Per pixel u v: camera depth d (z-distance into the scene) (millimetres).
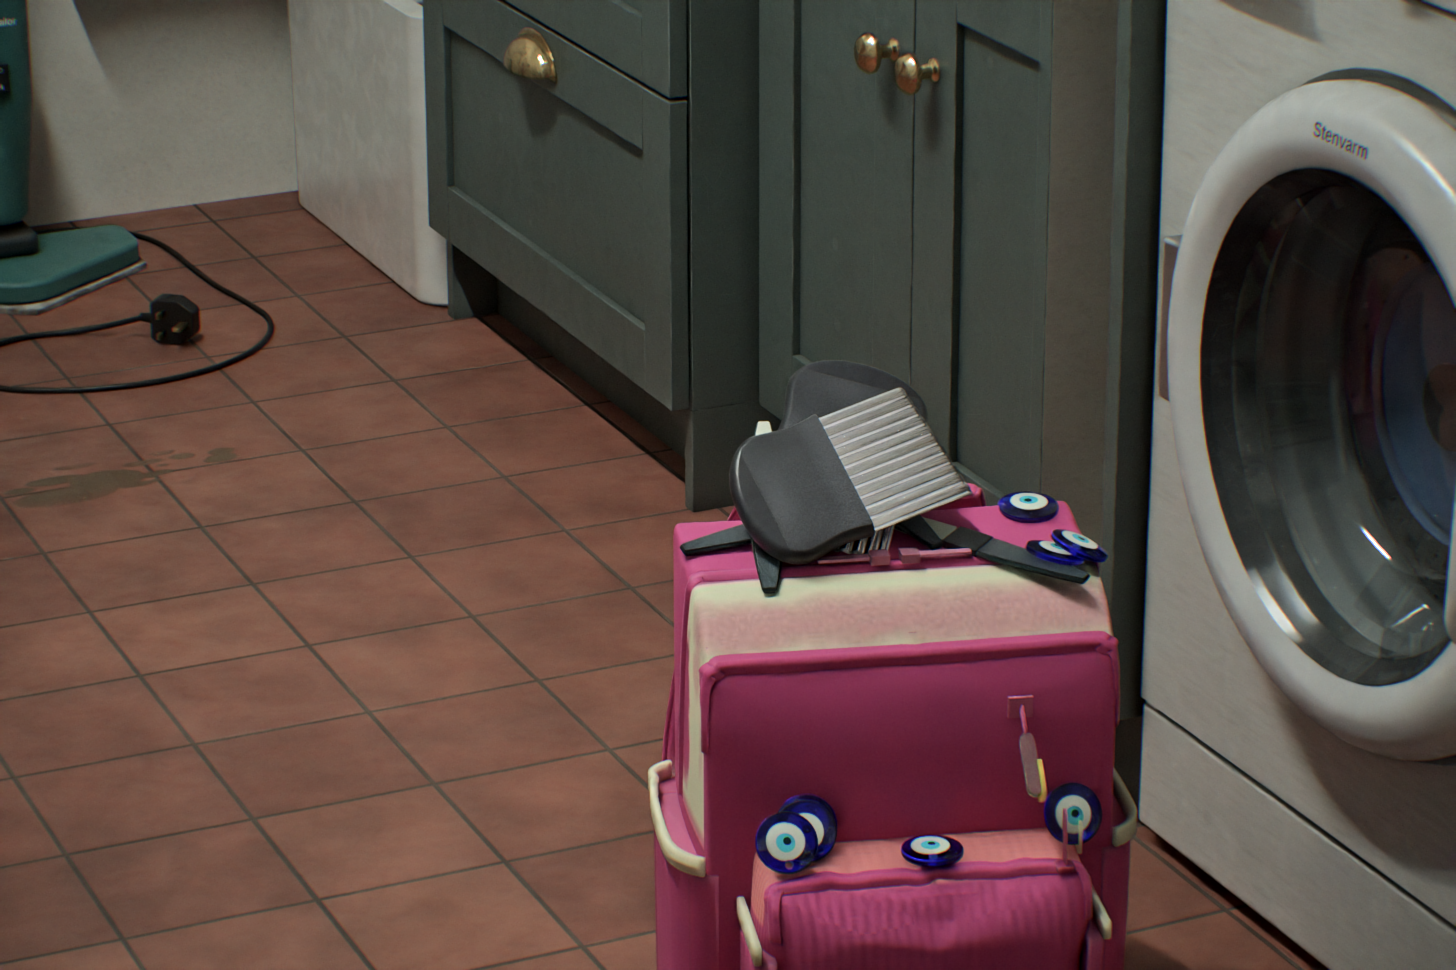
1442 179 2388
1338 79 2556
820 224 3412
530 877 2910
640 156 3553
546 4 3687
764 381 3555
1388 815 2626
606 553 3509
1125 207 2780
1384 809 2630
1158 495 2850
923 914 2448
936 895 2451
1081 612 2490
